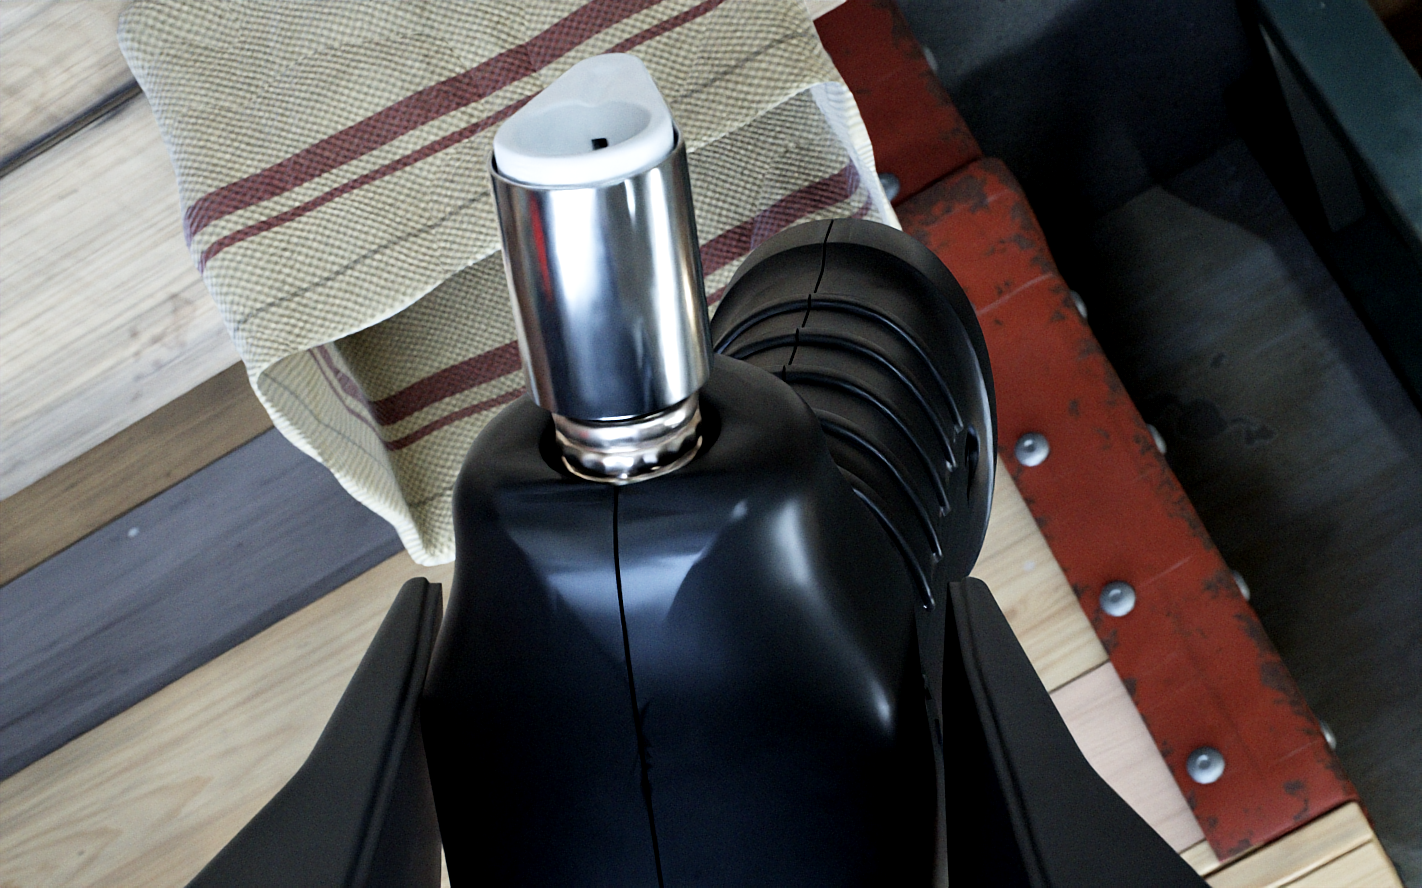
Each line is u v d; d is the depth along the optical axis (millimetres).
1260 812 1343
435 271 485
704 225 581
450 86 501
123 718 1606
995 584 1443
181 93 515
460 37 504
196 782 1572
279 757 1559
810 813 189
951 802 213
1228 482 2321
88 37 532
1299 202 2300
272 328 488
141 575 1645
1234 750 1360
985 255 1515
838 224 310
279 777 1553
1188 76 2325
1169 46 2275
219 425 1668
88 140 556
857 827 191
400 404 578
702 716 185
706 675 184
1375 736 2194
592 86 183
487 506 184
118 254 589
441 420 574
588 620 183
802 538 184
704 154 584
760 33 487
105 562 1658
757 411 188
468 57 503
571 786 189
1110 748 1386
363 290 487
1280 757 1350
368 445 548
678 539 181
